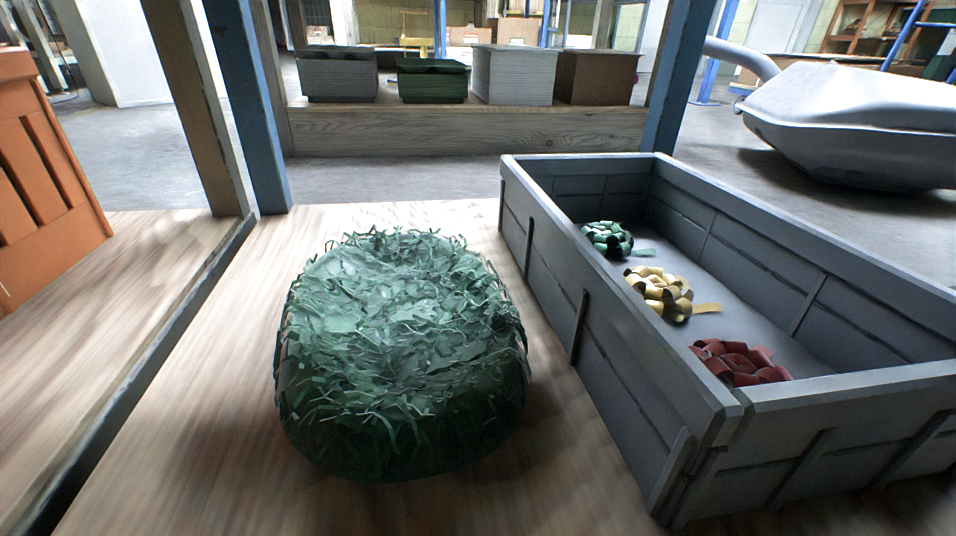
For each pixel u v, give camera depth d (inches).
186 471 9.51
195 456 9.84
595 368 11.33
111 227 20.22
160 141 65.33
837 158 50.11
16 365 12.16
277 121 57.03
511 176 17.85
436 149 63.33
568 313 12.97
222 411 10.99
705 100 122.29
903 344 11.00
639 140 68.82
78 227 17.45
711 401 6.82
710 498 8.46
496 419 10.31
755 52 65.84
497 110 61.77
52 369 12.07
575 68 63.52
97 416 11.09
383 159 60.96
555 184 20.51
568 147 67.15
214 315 14.53
